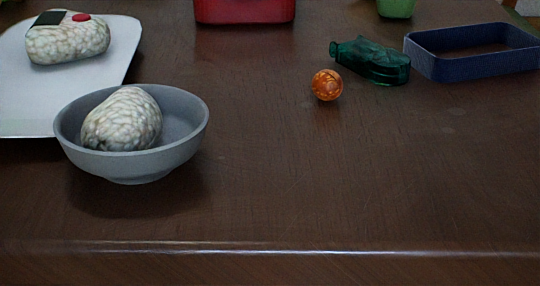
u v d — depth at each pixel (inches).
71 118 17.98
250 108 21.37
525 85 23.32
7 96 21.05
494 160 18.78
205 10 27.63
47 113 20.02
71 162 18.29
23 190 17.05
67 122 17.75
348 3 31.13
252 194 17.07
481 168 18.39
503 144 19.59
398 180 17.78
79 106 18.33
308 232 15.71
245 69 24.12
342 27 28.22
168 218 16.10
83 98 18.46
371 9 30.41
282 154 18.86
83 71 22.86
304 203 16.76
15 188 17.12
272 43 26.44
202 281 15.61
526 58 24.19
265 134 19.88
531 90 22.96
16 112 20.06
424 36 25.53
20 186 17.21
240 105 21.55
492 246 15.45
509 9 65.61
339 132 20.07
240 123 20.46
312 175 17.92
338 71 24.11
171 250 15.25
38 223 15.84
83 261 15.27
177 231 15.66
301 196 17.03
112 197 16.84
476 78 23.78
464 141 19.71
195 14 28.06
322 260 15.33
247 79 23.35
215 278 15.57
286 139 19.63
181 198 16.86
